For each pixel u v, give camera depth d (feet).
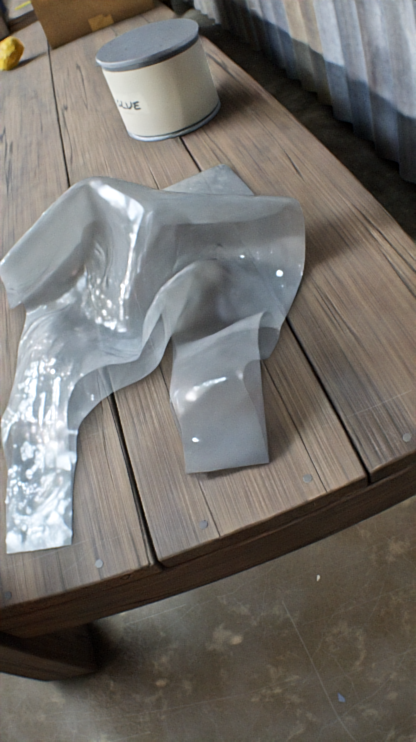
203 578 1.204
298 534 1.168
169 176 1.870
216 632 1.591
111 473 1.215
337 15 2.382
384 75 2.363
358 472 1.070
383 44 2.218
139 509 1.146
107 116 2.326
